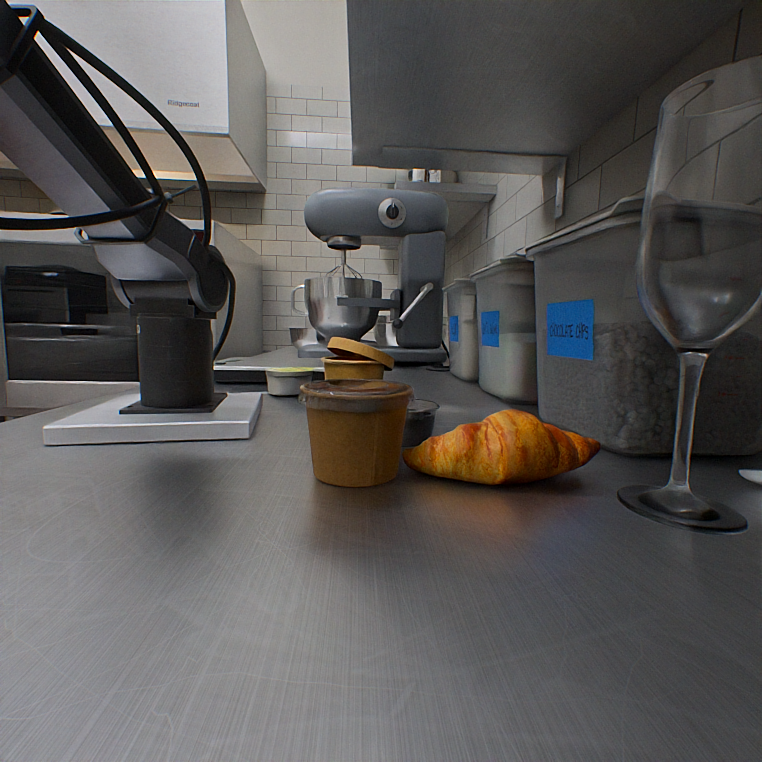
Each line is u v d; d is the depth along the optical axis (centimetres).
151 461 28.4
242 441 33.9
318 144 199.8
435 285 107.5
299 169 200.6
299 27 193.5
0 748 9.4
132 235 30.4
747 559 17.8
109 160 27.1
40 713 10.2
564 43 48.0
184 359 37.1
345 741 9.5
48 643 12.3
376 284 107.0
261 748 9.3
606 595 15.0
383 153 77.6
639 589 15.4
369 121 66.7
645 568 16.8
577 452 26.8
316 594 14.7
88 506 21.3
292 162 200.0
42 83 22.5
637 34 46.7
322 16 193.6
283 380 55.3
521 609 14.1
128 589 14.7
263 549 17.5
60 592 14.5
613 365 32.1
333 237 106.9
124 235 30.5
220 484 24.6
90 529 18.9
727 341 30.8
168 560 16.5
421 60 51.3
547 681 11.3
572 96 58.4
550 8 43.1
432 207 104.5
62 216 130.9
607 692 11.0
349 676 11.2
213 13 136.9
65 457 28.8
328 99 197.8
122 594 14.4
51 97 23.0
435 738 9.6
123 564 16.2
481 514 21.4
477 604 14.3
